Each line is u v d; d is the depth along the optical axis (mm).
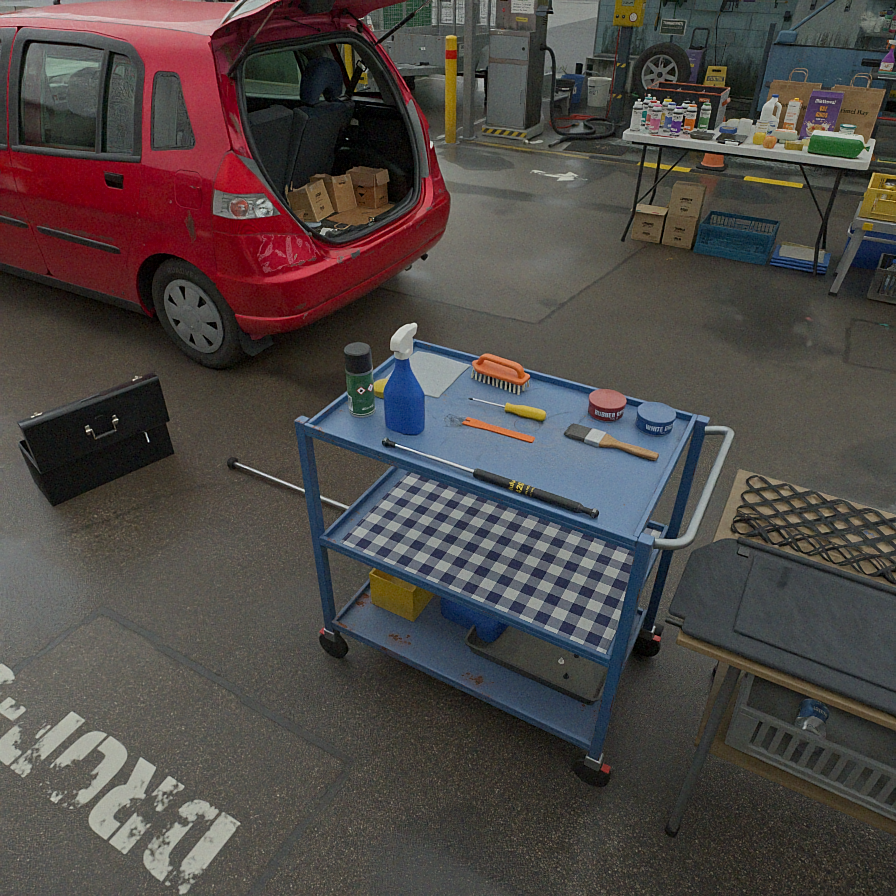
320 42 3376
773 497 1688
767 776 1542
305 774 1876
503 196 5994
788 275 4627
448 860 1702
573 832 1756
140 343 3842
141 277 3509
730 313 4160
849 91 4398
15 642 2222
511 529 1916
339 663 2163
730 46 9553
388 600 2096
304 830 1758
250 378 3542
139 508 2742
